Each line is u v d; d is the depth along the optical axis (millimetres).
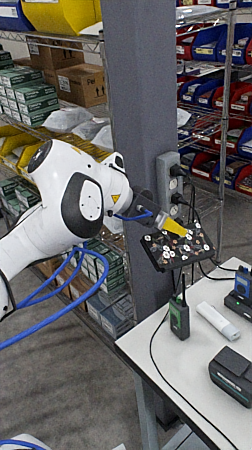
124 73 1007
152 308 1426
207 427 872
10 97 1812
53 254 683
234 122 3095
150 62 975
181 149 3493
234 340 1056
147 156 1088
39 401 1966
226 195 3528
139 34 926
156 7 930
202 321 1120
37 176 627
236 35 2737
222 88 2893
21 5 1436
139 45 937
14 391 2029
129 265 1555
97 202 633
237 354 950
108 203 705
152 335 1093
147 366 1011
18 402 1976
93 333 2290
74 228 601
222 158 1701
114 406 1902
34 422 1881
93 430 1819
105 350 2179
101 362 2116
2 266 605
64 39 1250
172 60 1019
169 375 983
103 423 1840
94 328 2200
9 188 2588
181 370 992
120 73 1020
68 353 2188
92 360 2132
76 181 621
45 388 2022
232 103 2735
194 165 3331
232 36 1448
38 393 2003
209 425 875
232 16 1412
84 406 1918
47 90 1751
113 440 1773
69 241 626
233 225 3108
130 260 1410
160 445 1738
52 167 619
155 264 811
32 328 385
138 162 1117
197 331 1091
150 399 1196
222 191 1789
